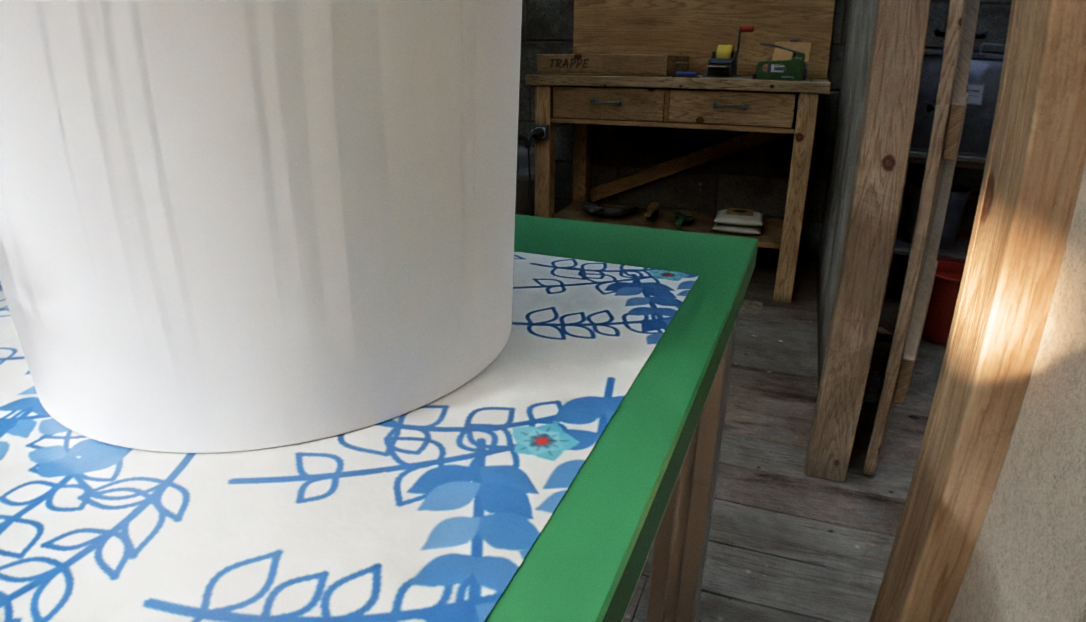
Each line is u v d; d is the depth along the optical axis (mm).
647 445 270
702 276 479
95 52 199
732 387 1919
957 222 2441
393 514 227
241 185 224
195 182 219
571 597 193
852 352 1373
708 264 507
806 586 1179
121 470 247
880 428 1429
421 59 244
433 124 257
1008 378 352
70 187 217
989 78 2137
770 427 1709
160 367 244
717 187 3170
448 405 299
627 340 368
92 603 182
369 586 195
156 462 253
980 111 2182
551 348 358
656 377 328
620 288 452
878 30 1162
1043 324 336
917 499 445
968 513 385
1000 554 345
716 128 2474
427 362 291
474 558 207
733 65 2599
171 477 244
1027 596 297
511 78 307
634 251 541
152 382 246
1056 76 298
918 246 1282
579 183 3297
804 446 1622
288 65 216
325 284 249
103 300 234
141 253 226
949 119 1200
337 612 185
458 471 251
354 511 229
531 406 298
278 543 212
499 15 280
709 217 3011
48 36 197
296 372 256
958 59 1231
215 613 183
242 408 255
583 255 530
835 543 1286
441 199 272
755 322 2391
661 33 2978
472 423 285
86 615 178
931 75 2209
